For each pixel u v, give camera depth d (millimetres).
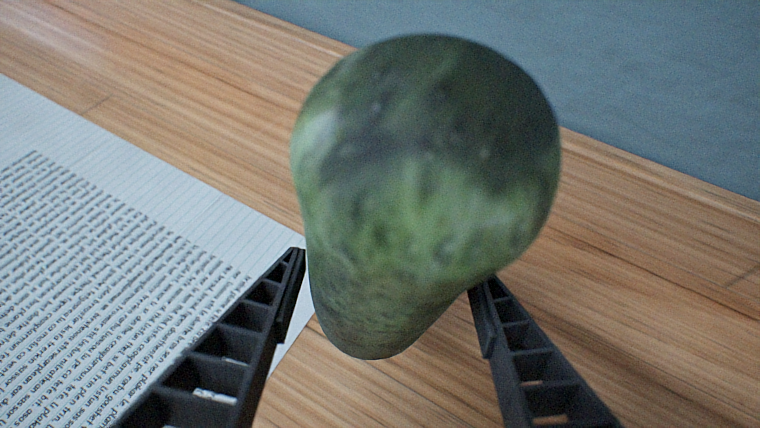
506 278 250
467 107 61
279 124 319
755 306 236
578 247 268
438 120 60
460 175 60
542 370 102
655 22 178
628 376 219
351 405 202
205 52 329
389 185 61
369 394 206
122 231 252
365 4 244
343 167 64
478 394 209
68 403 194
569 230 267
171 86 338
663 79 192
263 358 93
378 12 243
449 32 230
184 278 236
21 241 244
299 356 215
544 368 102
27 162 280
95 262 239
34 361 205
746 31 165
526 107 66
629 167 216
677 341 233
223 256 246
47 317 218
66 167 280
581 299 245
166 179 279
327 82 72
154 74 346
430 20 230
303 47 270
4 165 277
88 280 232
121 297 227
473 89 62
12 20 381
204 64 341
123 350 210
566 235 273
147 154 291
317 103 71
